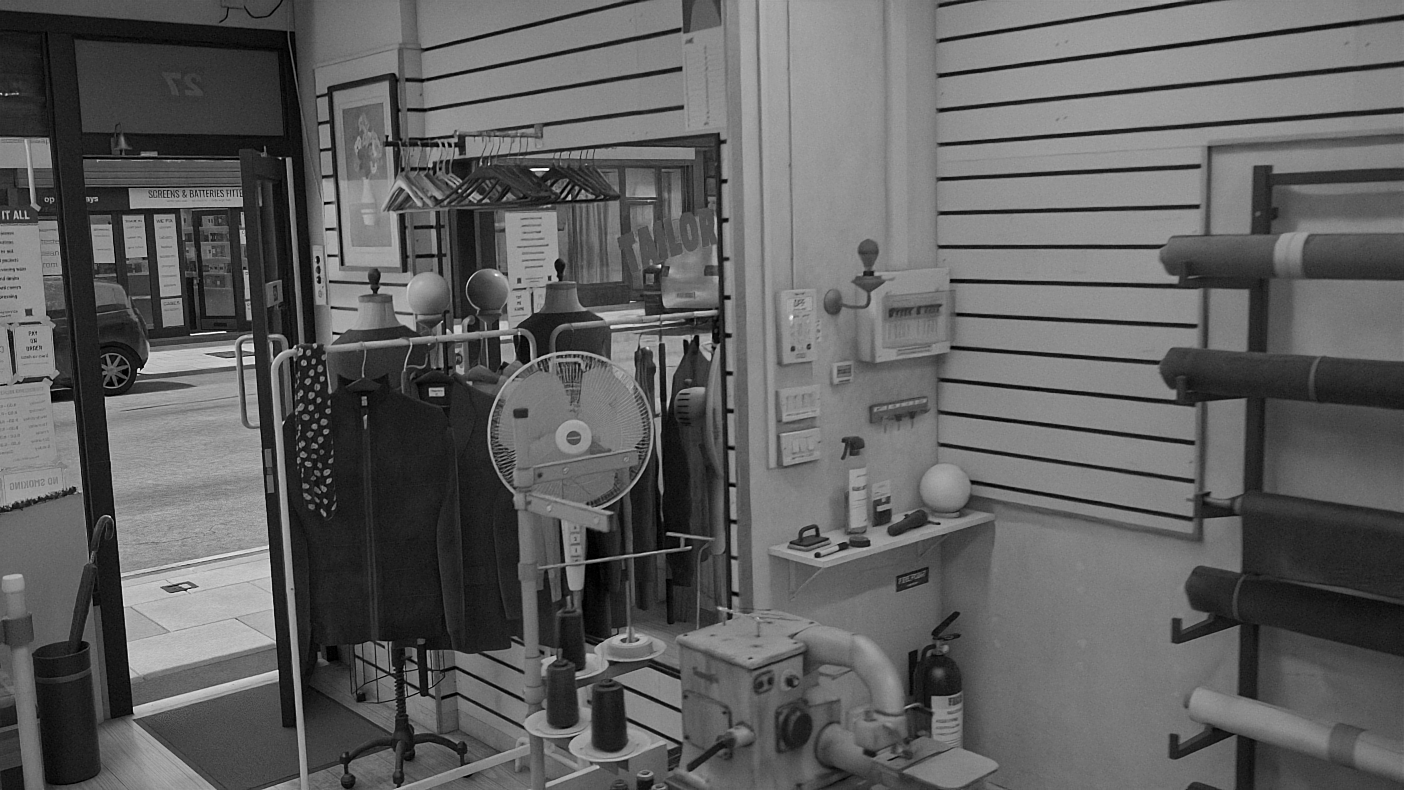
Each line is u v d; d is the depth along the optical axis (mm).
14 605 1339
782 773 2309
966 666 3986
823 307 3579
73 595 4776
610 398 3484
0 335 4629
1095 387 3514
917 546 3931
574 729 2202
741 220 3349
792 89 3433
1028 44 3556
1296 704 3202
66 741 4356
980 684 3952
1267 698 3257
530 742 2294
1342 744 2876
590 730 2185
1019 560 3791
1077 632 3665
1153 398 3386
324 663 5502
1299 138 3027
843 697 3769
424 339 3771
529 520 2239
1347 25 2934
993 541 3855
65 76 4662
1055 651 3729
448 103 4337
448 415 3833
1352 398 2638
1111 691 3602
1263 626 3244
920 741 2294
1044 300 3607
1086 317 3512
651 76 3517
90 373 4800
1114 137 3389
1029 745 3837
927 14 3761
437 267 4512
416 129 4450
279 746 4635
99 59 4767
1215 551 3320
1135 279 3388
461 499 3812
